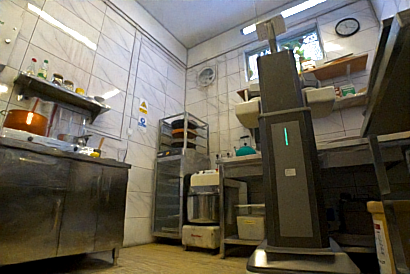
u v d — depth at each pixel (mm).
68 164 1322
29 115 1326
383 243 1011
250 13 3162
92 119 2093
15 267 1348
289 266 847
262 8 3067
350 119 2149
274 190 962
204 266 1549
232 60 3277
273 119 1058
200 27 3450
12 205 1034
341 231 1630
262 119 1096
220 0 2951
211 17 3249
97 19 2343
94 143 2098
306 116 1004
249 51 3245
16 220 1037
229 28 3466
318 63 2493
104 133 2217
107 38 2431
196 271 1428
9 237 999
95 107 2019
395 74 531
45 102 1665
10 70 1556
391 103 694
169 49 3468
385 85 586
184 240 2075
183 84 3686
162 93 3158
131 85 2654
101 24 2382
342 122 2188
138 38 2892
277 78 1132
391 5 1782
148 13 3141
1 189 1007
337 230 1624
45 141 1339
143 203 2508
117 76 2482
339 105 2135
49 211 1179
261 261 905
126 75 2606
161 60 3263
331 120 2257
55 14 1926
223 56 3406
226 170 1969
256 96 1443
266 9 3082
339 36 2420
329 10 2544
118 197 1601
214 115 3202
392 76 540
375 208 1060
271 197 960
